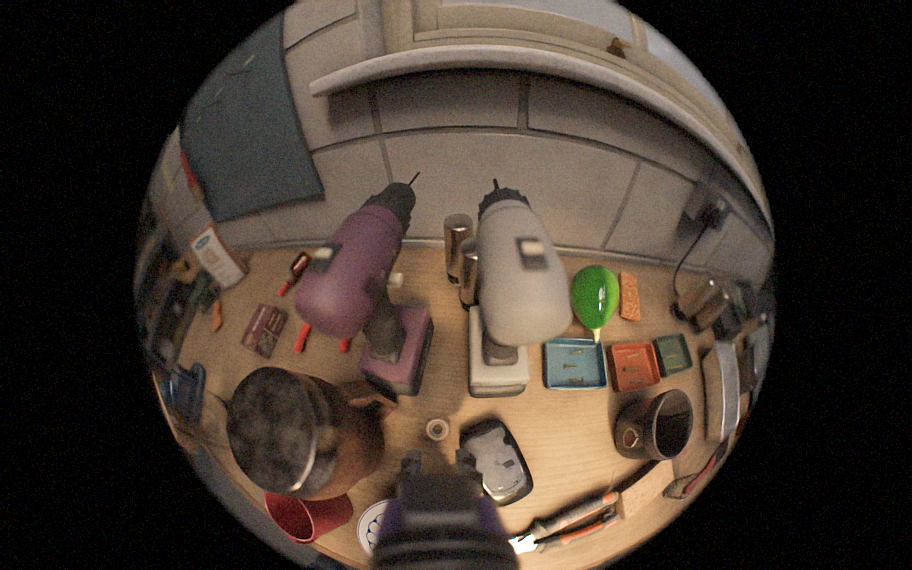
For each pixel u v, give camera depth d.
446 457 0.214
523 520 0.146
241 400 0.099
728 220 0.215
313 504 0.107
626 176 0.266
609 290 0.263
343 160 0.313
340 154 0.304
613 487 0.148
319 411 0.116
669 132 0.171
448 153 0.299
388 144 0.291
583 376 0.264
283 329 0.339
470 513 0.051
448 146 0.290
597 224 0.358
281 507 0.093
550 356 0.291
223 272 0.383
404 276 0.412
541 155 0.279
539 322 0.107
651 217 0.310
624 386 0.242
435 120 0.257
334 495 0.098
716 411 0.123
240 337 0.322
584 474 0.175
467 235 0.299
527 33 0.166
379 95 0.224
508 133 0.264
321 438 0.101
